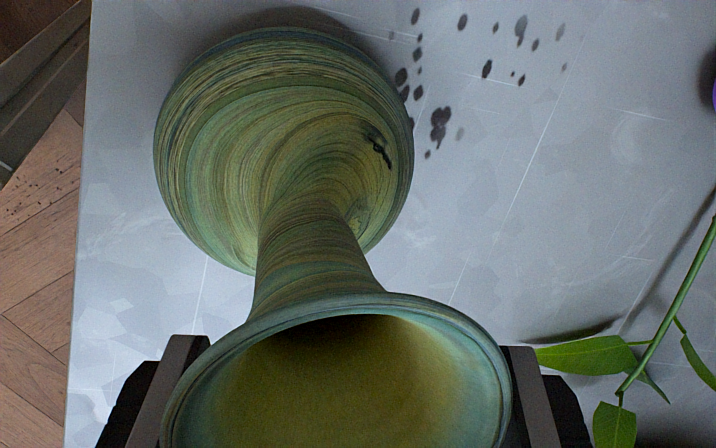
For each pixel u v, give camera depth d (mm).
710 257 303
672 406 357
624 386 307
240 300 269
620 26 234
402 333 122
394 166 185
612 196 274
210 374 93
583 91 246
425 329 104
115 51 209
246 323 89
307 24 215
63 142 1129
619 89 248
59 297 1291
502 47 231
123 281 255
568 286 297
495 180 260
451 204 262
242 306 271
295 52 175
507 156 255
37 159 1137
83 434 293
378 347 132
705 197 283
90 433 294
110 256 248
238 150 166
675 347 332
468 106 241
